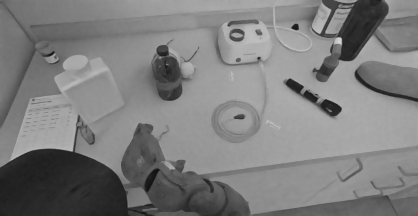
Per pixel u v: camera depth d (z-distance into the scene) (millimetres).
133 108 699
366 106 703
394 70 705
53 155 182
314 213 1365
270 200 1047
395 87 698
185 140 638
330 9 793
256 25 796
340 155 612
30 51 870
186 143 632
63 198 153
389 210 1377
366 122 670
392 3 948
